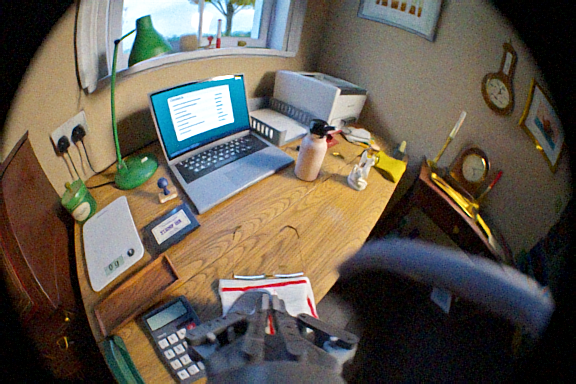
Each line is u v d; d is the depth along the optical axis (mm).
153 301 228
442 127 607
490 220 519
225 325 107
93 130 325
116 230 283
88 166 369
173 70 439
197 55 442
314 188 489
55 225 213
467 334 703
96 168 405
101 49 171
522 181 284
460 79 392
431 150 716
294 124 733
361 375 651
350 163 607
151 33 191
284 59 750
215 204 388
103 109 318
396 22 435
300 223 403
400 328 850
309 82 634
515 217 366
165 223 328
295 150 601
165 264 283
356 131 711
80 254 225
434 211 597
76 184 247
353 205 468
